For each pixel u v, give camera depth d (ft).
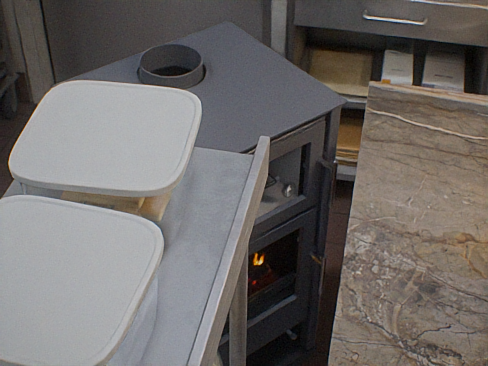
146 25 10.037
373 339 4.350
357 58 9.011
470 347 4.317
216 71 6.033
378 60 9.074
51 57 10.708
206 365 2.274
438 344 4.330
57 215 2.307
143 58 6.028
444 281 4.691
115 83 2.839
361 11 7.671
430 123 5.924
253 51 6.268
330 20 7.803
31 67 10.541
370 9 7.637
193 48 6.081
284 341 7.722
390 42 8.787
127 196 2.409
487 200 5.259
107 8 9.995
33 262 2.161
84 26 10.245
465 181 5.407
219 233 2.708
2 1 10.007
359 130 9.372
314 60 8.976
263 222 6.002
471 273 4.744
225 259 2.479
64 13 10.180
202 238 2.688
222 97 5.763
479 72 8.328
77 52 10.539
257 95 5.790
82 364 1.896
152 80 5.822
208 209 2.801
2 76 10.423
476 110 6.065
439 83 8.217
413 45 8.745
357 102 8.439
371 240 4.949
